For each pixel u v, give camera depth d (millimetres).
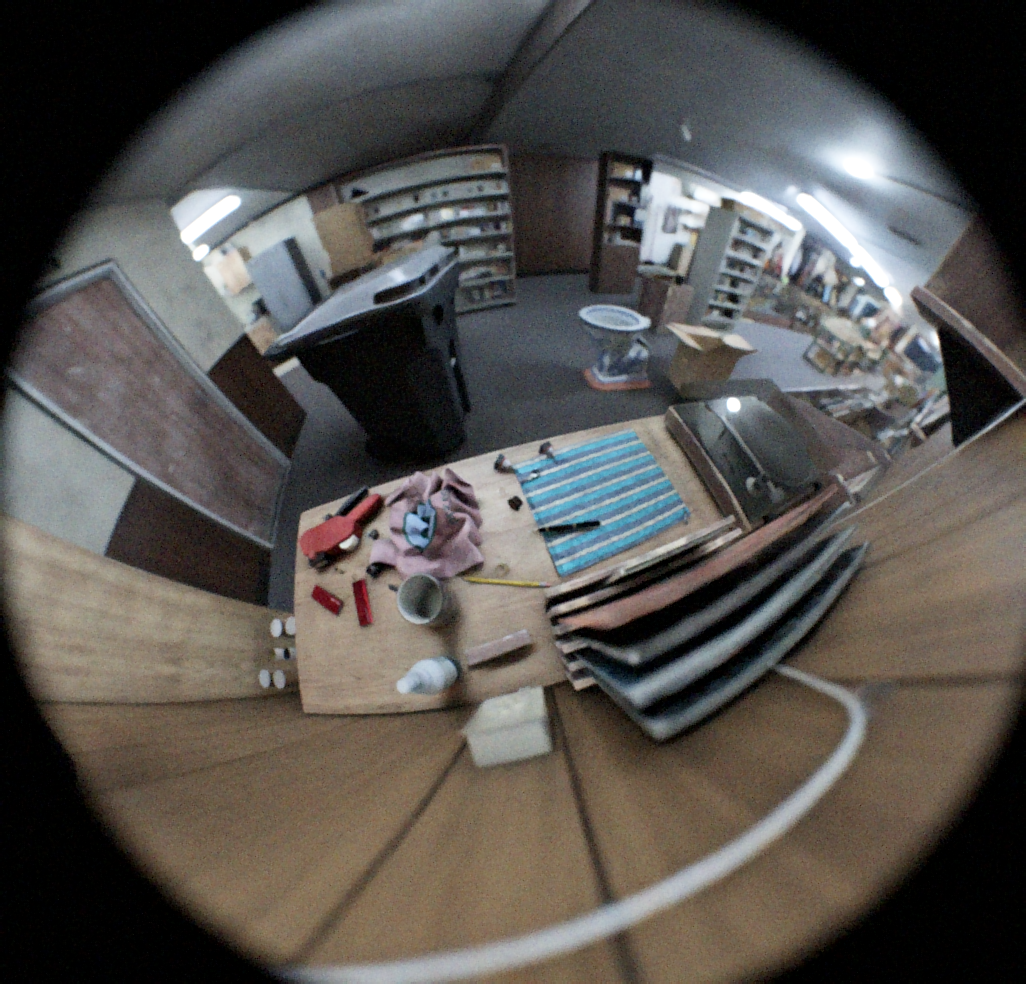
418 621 364
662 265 3700
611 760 111
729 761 64
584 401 1892
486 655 369
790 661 110
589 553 476
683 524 497
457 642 409
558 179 2167
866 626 73
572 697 277
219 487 1005
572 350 2267
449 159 1224
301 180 962
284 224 1486
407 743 201
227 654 394
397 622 424
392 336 839
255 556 1198
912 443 331
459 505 475
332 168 1042
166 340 485
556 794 90
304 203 1400
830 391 994
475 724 166
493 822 72
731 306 2135
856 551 137
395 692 359
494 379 2063
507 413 1849
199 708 195
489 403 1912
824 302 2861
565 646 292
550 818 71
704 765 71
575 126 884
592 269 2928
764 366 2346
